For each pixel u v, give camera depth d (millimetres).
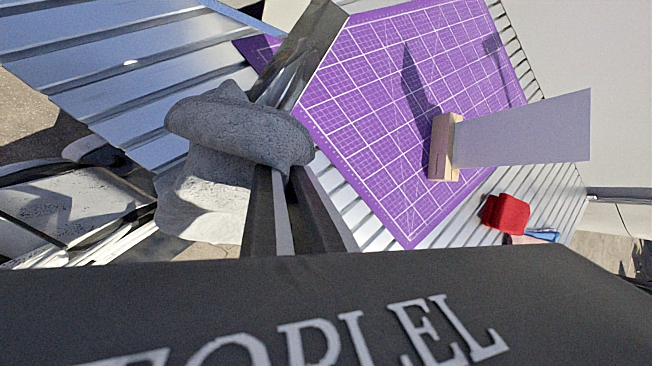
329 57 269
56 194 239
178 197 91
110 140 177
